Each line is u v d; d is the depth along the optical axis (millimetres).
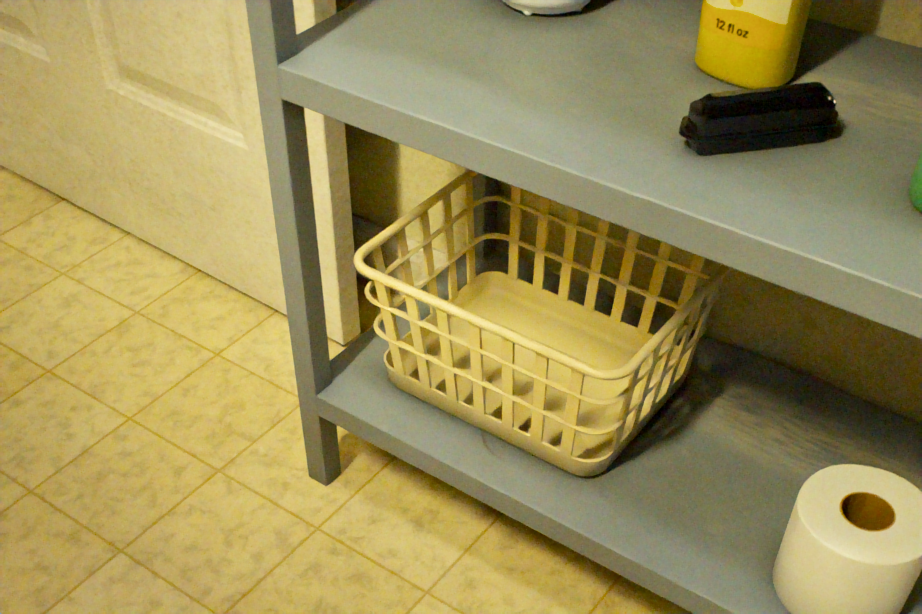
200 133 1348
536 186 807
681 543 1012
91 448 1310
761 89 777
